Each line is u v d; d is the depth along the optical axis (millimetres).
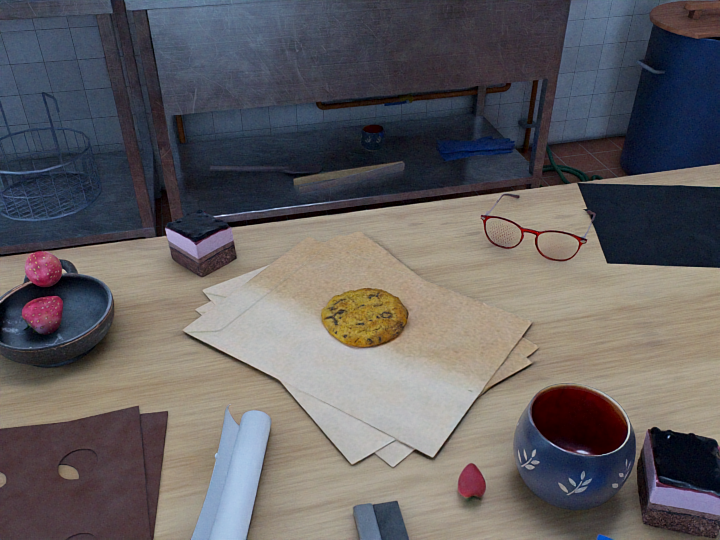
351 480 606
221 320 773
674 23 2499
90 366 724
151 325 777
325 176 2430
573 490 540
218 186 2403
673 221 951
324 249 888
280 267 855
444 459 625
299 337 750
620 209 977
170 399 685
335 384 693
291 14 1925
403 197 2376
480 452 631
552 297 816
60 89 2482
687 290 826
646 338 757
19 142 2553
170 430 653
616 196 1007
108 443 638
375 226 944
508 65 2172
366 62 2055
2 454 628
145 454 629
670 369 718
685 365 723
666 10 2632
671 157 2677
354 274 844
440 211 976
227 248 863
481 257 883
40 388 698
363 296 781
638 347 745
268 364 716
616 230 933
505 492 596
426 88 2149
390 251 895
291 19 1932
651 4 2853
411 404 671
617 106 3094
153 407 677
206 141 2694
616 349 743
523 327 763
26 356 685
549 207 984
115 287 834
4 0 1713
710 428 654
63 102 2510
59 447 634
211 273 857
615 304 805
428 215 967
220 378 708
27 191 2375
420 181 2429
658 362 726
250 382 704
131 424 656
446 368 711
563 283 838
